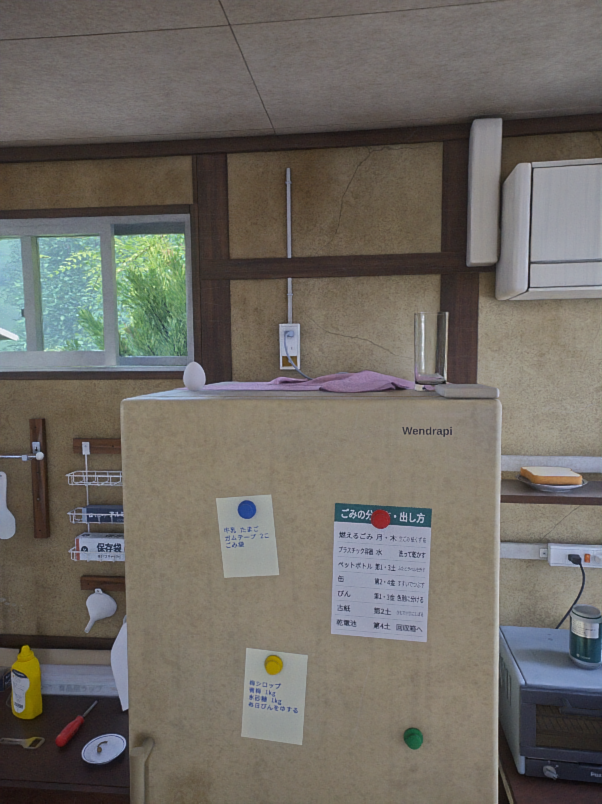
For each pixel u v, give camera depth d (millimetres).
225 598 961
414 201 1593
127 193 1690
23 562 1828
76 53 1186
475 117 1509
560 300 1568
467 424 889
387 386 1100
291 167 1626
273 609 952
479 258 1514
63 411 1770
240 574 954
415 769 945
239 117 1490
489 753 928
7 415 1794
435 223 1591
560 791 1248
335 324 1647
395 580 923
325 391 1090
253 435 932
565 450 1599
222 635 967
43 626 1838
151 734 997
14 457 1719
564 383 1584
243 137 1617
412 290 1613
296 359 1652
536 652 1376
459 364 1609
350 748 956
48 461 1790
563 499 1373
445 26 1099
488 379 1608
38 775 1397
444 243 1587
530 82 1327
